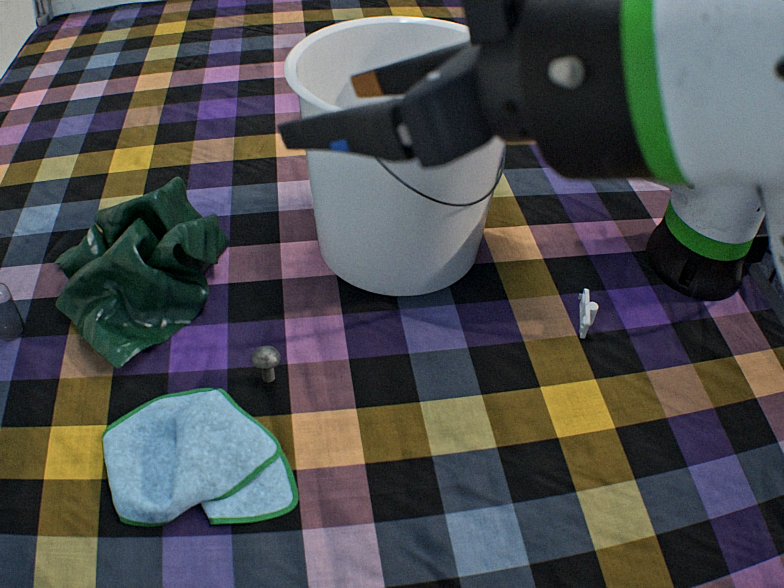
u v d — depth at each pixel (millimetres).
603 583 579
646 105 251
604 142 276
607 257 919
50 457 651
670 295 868
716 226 794
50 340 770
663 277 884
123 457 649
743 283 891
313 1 1565
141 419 695
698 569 582
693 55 230
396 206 740
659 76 242
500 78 311
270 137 1104
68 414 694
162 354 767
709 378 764
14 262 868
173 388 732
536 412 728
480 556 603
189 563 582
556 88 274
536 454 689
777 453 680
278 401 728
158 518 598
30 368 736
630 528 622
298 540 610
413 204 737
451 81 314
